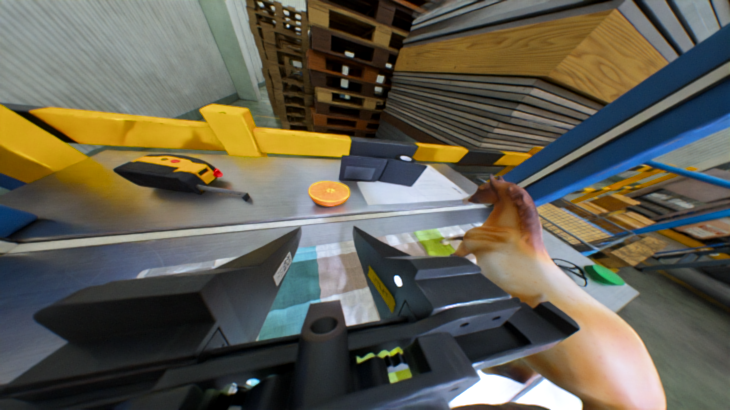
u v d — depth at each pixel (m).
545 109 0.683
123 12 1.350
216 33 2.759
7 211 0.143
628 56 0.518
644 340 0.858
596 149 0.218
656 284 1.232
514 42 0.582
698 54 0.158
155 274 0.141
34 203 0.173
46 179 0.200
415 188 0.361
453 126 0.895
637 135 0.192
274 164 0.332
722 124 0.160
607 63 0.523
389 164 0.307
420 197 0.333
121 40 1.310
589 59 0.496
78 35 1.059
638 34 0.462
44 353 0.099
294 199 0.256
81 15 1.079
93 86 1.103
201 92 2.292
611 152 0.209
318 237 0.206
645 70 0.584
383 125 1.660
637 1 0.402
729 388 0.748
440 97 0.966
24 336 0.103
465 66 0.762
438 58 0.904
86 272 0.134
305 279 0.161
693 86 0.160
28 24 0.860
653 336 0.886
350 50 1.581
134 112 1.352
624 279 1.211
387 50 1.290
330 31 1.123
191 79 2.103
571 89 0.611
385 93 2.157
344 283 0.165
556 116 0.725
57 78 0.948
